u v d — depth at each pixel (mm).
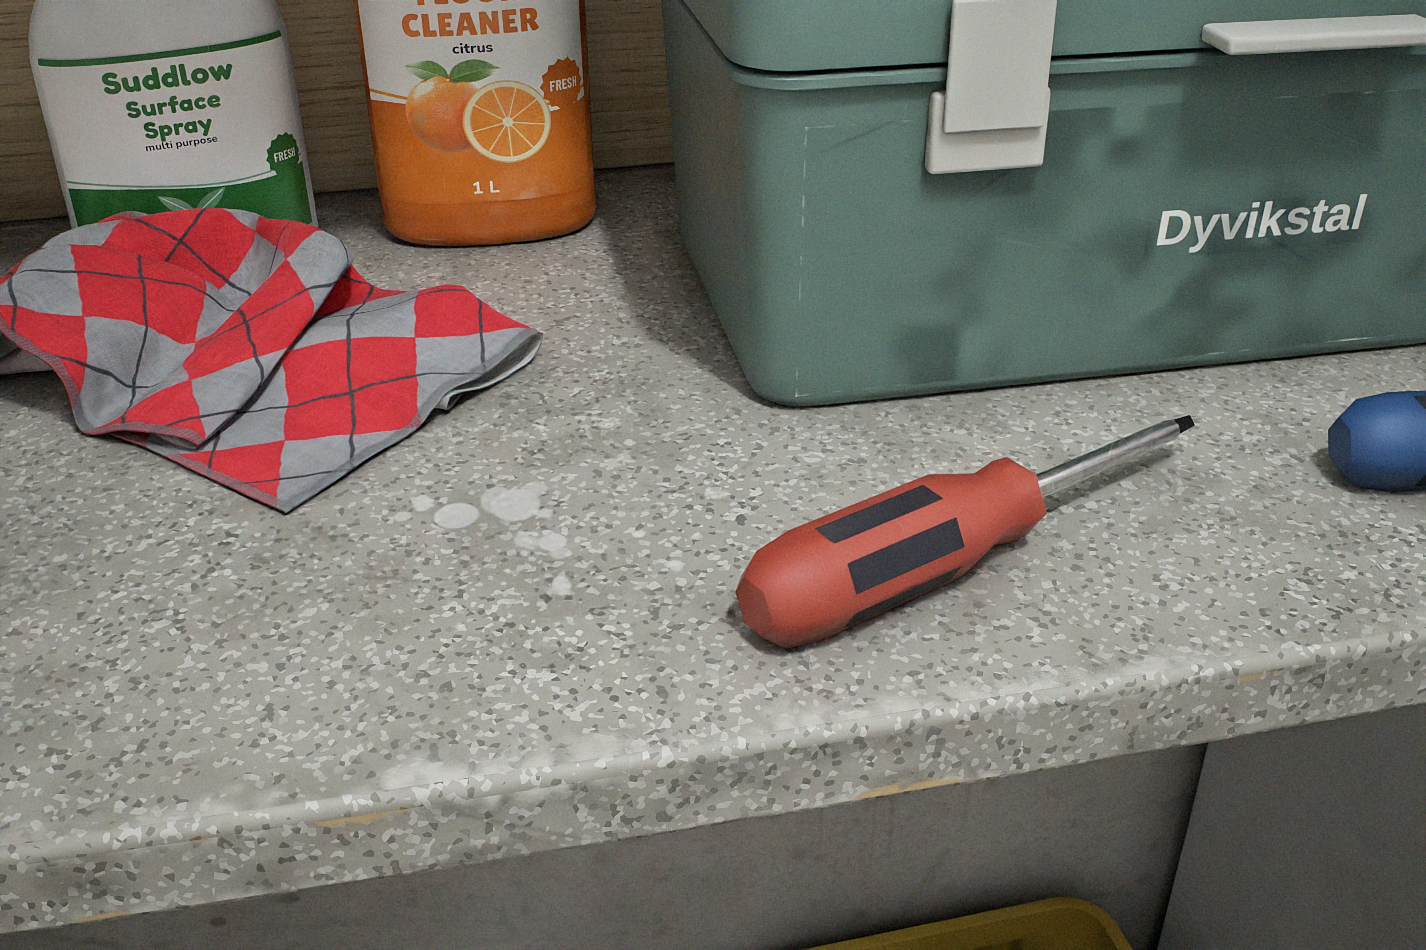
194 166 593
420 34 587
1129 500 457
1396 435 446
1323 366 536
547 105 612
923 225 474
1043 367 517
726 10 437
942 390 516
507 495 463
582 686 381
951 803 1056
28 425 507
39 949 944
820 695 377
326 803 345
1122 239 492
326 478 469
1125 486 464
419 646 397
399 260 631
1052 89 455
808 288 479
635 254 633
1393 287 527
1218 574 422
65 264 529
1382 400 455
